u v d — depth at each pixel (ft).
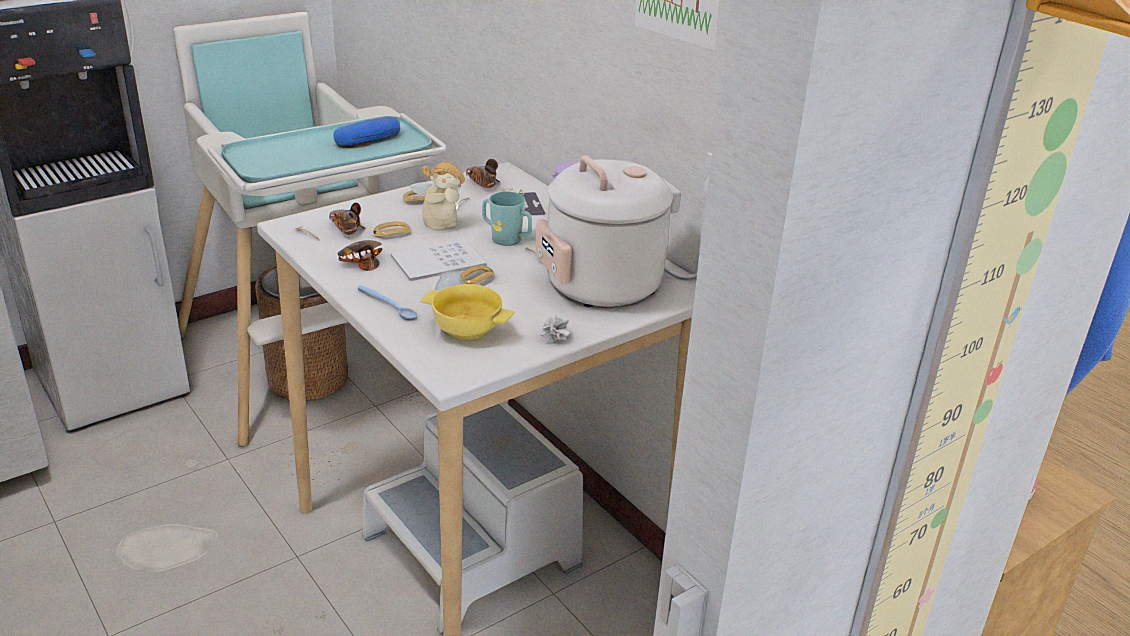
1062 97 3.727
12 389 7.639
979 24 3.268
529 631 7.115
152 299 8.580
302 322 8.522
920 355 4.009
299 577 7.449
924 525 4.696
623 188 5.833
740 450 3.600
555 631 7.124
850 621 4.745
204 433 8.774
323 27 9.697
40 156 7.982
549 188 5.989
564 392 8.233
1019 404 4.786
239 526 7.859
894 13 2.996
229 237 10.079
